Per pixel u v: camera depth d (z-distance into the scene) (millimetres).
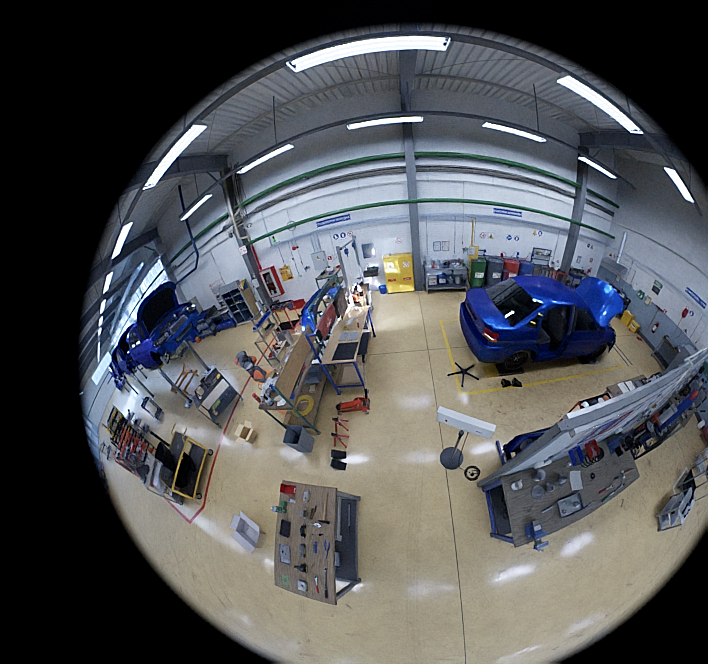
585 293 3417
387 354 4115
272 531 1570
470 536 1684
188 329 2448
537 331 2845
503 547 1496
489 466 2347
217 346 5114
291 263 5332
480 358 3250
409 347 4234
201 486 1702
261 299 5740
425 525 1847
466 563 1418
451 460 2431
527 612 645
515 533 1115
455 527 1796
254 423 2915
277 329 5050
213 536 1092
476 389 3328
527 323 2753
